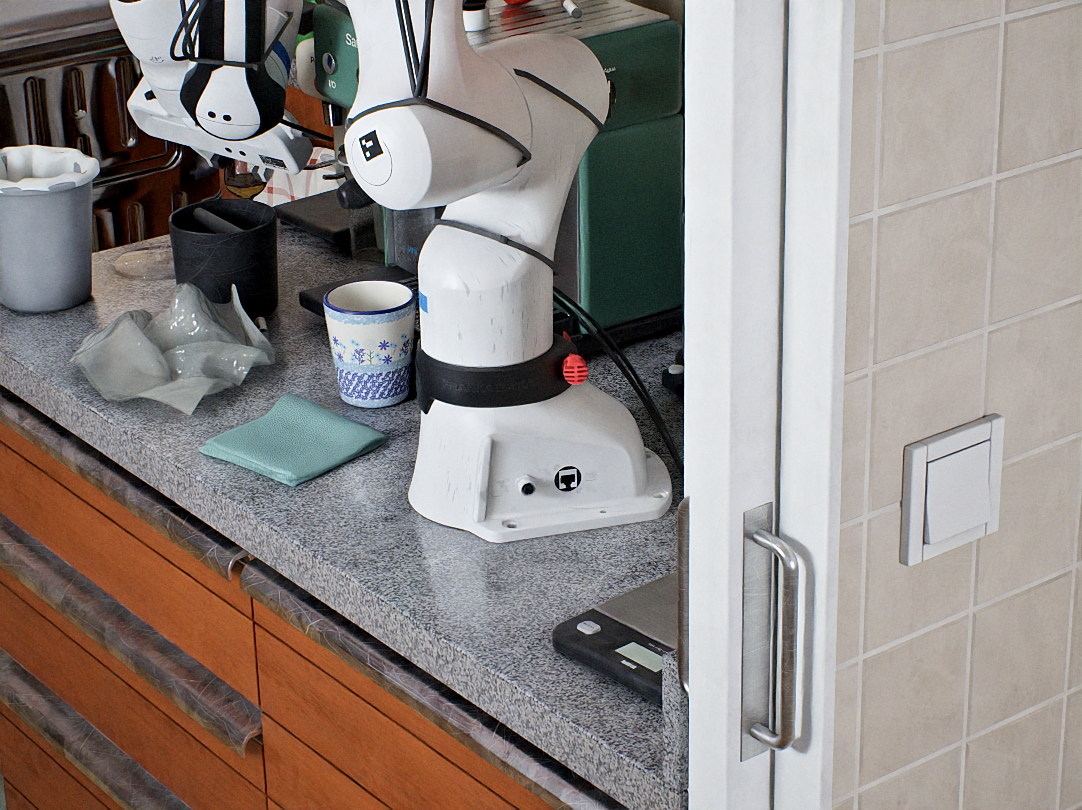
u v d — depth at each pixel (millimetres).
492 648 1937
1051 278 1626
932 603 1654
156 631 2440
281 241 2776
